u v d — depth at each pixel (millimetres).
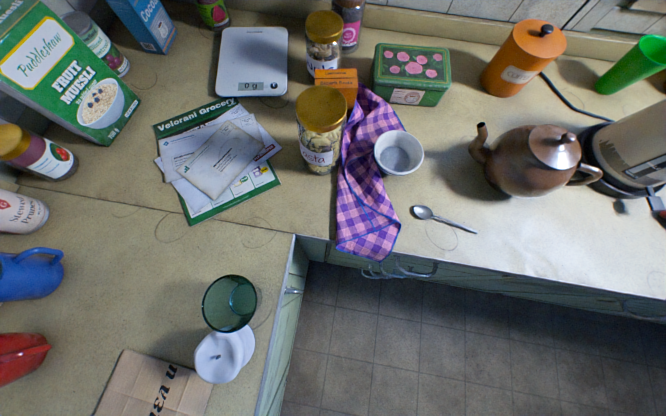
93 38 509
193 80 589
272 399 676
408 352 1211
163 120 554
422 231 482
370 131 545
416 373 1184
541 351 1219
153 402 388
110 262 457
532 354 1215
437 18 598
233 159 516
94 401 391
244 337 388
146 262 458
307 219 487
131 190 501
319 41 471
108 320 427
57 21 387
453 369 1191
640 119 439
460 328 1247
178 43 625
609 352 1222
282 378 874
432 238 478
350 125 533
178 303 437
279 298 440
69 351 412
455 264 476
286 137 544
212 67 602
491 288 986
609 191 500
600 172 420
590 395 1165
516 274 467
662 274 462
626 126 458
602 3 526
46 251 401
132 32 563
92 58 447
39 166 453
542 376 1186
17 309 431
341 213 480
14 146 412
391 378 1177
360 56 619
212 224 481
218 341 358
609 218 495
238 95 558
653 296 450
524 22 501
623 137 458
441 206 498
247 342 390
